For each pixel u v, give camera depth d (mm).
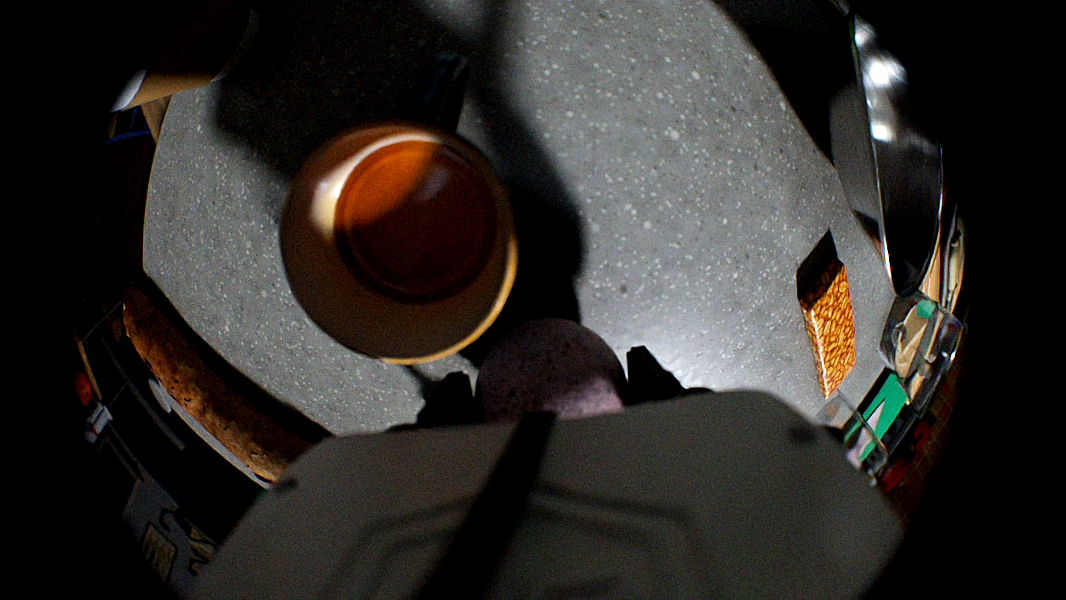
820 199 116
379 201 96
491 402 110
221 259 128
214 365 163
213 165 103
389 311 108
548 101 106
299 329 149
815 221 122
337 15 78
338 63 92
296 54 85
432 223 100
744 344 157
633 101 105
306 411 177
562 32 92
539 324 117
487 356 122
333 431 184
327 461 50
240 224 121
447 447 53
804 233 126
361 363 158
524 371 105
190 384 132
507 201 73
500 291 82
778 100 95
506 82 102
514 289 141
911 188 66
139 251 951
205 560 1146
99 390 522
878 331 161
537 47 95
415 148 89
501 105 107
